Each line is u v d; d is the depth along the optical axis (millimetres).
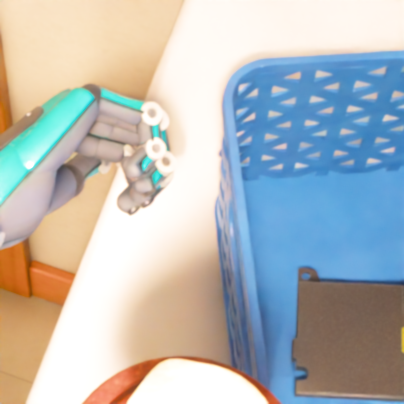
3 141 432
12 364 1593
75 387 571
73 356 577
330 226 588
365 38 635
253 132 554
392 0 643
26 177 422
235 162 484
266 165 585
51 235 1428
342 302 559
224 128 496
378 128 557
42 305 1622
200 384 282
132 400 281
